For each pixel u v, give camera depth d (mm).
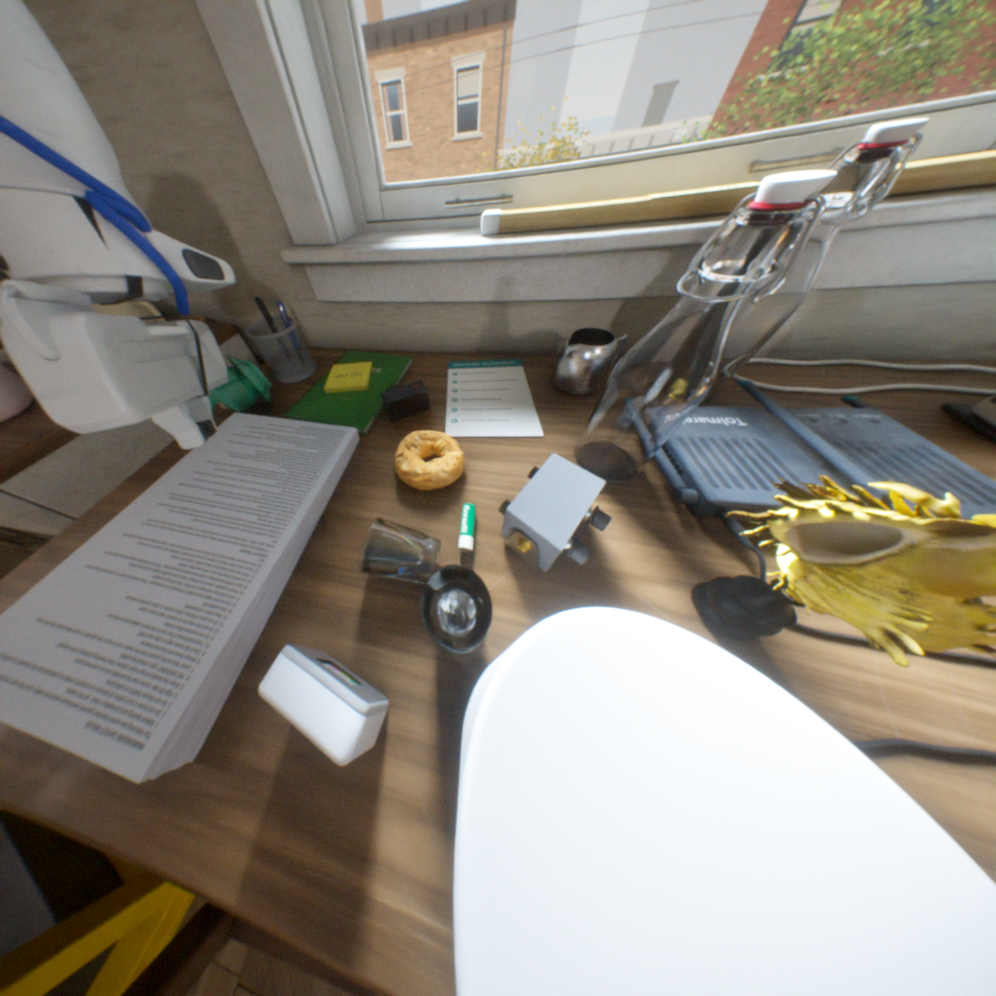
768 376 422
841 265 368
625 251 391
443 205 474
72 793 198
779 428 314
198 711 202
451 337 554
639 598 240
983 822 168
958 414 344
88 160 204
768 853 58
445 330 546
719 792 62
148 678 208
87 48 381
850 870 56
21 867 446
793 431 296
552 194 438
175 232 524
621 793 62
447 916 156
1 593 294
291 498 303
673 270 397
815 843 58
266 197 449
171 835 181
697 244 360
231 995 529
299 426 386
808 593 156
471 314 512
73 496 420
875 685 202
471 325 527
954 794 173
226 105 385
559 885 56
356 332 594
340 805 181
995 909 54
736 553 260
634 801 62
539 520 228
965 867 56
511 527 249
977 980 50
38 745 215
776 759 65
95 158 208
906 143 236
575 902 55
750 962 51
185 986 288
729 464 287
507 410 415
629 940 53
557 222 393
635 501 300
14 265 194
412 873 164
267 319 496
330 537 299
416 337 571
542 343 525
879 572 145
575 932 53
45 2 363
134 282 221
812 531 170
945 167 307
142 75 386
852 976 51
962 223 330
